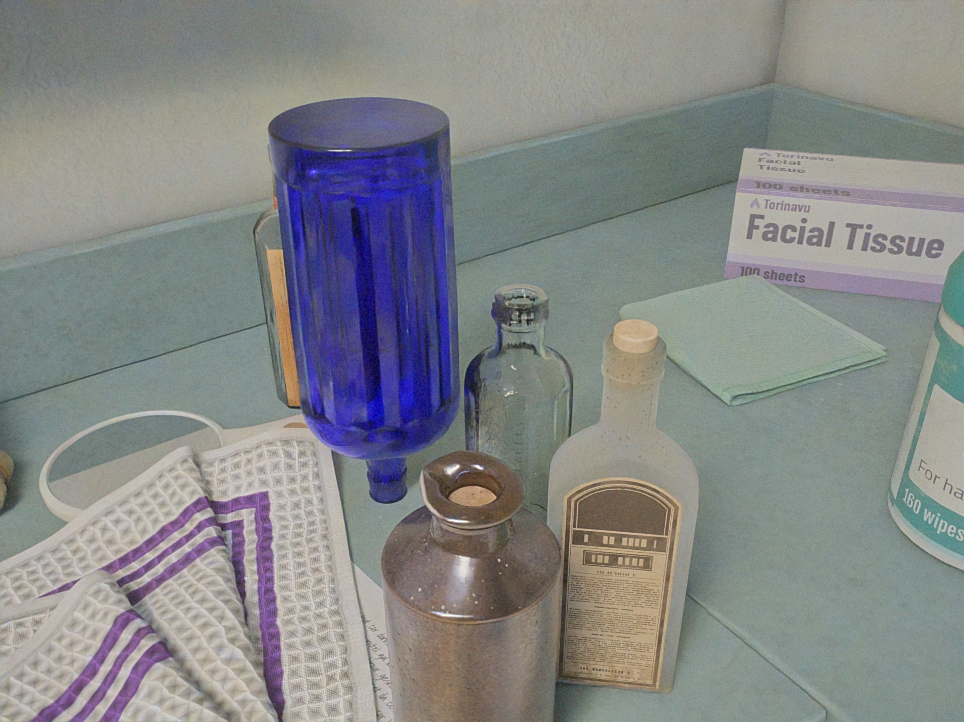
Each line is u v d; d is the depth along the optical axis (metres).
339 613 0.479
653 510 0.381
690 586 0.500
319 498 0.556
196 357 0.713
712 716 0.428
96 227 0.665
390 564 0.345
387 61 0.745
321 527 0.538
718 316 0.749
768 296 0.779
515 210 0.869
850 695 0.438
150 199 0.679
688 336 0.717
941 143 0.884
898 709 0.432
